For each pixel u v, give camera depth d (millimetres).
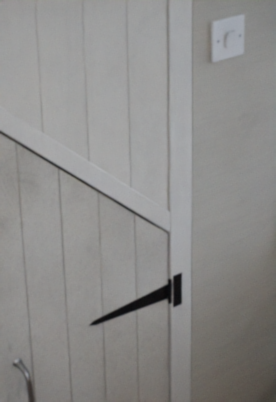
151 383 2394
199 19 2109
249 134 2315
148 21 2034
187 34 2103
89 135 2037
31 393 2106
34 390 2174
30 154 1963
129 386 2351
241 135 2300
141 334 2318
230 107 2249
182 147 2199
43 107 1946
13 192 1968
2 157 1925
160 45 2073
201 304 2405
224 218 2355
